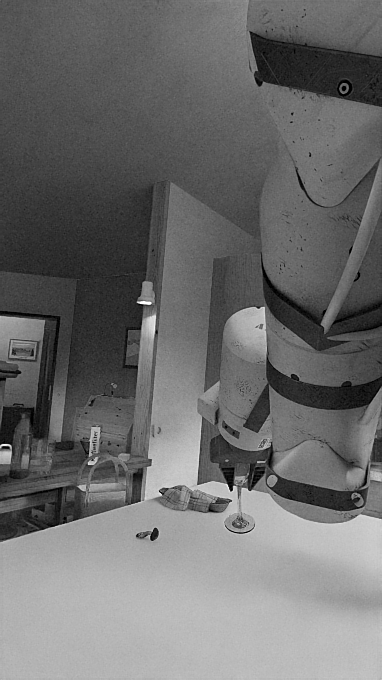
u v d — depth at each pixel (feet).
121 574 3.215
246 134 6.987
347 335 0.977
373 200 0.682
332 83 0.635
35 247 14.480
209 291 10.096
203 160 7.917
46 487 6.489
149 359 8.491
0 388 6.093
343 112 0.662
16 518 7.352
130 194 9.650
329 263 0.890
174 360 9.044
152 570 3.319
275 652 2.414
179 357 9.183
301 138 0.726
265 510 5.123
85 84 6.061
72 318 18.887
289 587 3.207
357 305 0.949
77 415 17.692
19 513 7.375
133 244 13.337
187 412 9.434
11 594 2.819
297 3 0.616
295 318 0.998
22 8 4.854
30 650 2.276
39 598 2.795
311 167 0.753
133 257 14.815
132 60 5.530
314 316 0.989
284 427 1.324
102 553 3.563
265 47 0.665
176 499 4.999
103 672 2.150
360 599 3.103
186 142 7.356
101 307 17.927
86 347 18.173
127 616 2.663
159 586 3.074
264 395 1.740
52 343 23.026
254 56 0.699
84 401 17.863
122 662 2.235
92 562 3.381
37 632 2.435
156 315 8.536
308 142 0.722
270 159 7.707
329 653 2.442
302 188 0.822
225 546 3.912
